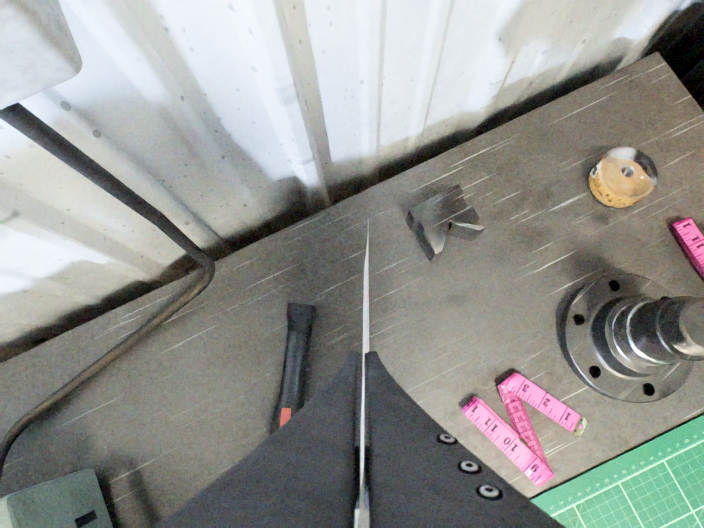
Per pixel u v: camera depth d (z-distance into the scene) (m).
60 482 0.414
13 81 0.177
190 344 0.506
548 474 0.450
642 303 0.434
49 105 0.290
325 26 0.344
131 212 0.452
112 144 0.353
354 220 0.532
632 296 0.461
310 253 0.525
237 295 0.517
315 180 0.531
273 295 0.515
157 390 0.496
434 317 0.504
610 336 0.453
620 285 0.489
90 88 0.298
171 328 0.511
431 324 0.502
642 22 0.572
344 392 0.132
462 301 0.507
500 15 0.432
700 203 0.523
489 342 0.496
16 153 0.319
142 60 0.292
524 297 0.505
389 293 0.511
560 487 0.459
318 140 0.492
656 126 0.546
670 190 0.527
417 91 0.492
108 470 0.479
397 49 0.410
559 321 0.498
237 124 0.403
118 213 0.443
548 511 0.454
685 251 0.511
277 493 0.083
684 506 0.451
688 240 0.500
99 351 0.508
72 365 0.505
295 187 0.570
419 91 0.492
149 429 0.487
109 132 0.341
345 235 0.528
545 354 0.491
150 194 0.432
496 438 0.461
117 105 0.321
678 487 0.455
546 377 0.485
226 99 0.367
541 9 0.459
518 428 0.474
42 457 0.485
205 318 0.512
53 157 0.338
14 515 0.353
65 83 0.286
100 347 0.509
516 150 0.545
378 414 0.117
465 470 0.091
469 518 0.077
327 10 0.331
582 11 0.501
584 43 0.568
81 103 0.306
